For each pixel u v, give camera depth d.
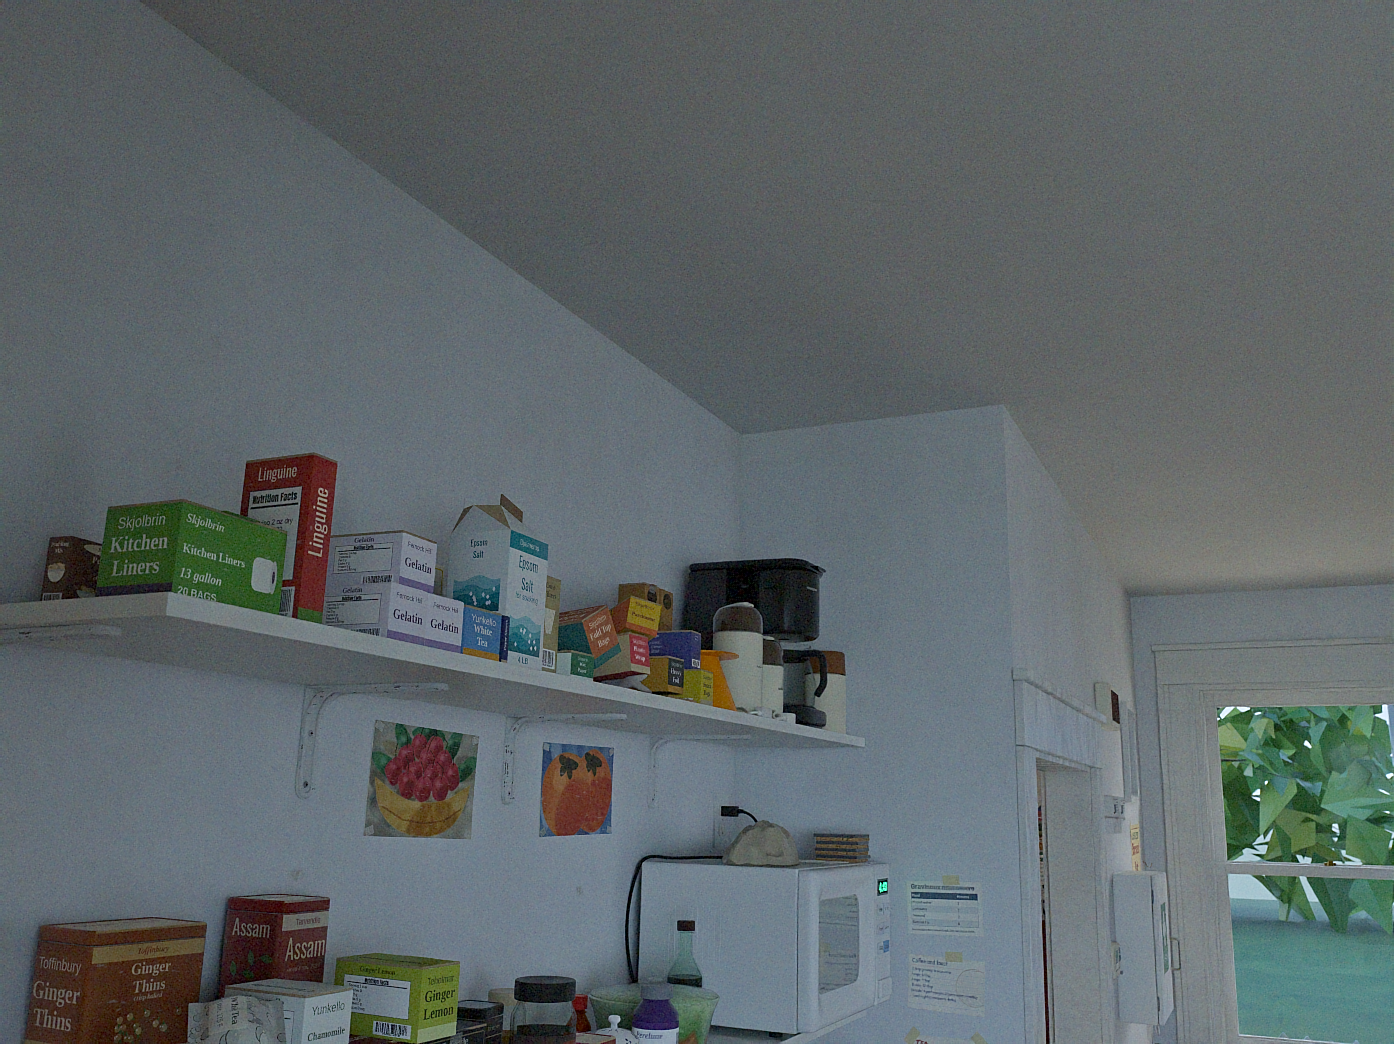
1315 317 2.086
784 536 2.722
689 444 2.560
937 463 2.605
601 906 2.084
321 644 1.095
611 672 1.693
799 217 1.787
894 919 2.427
